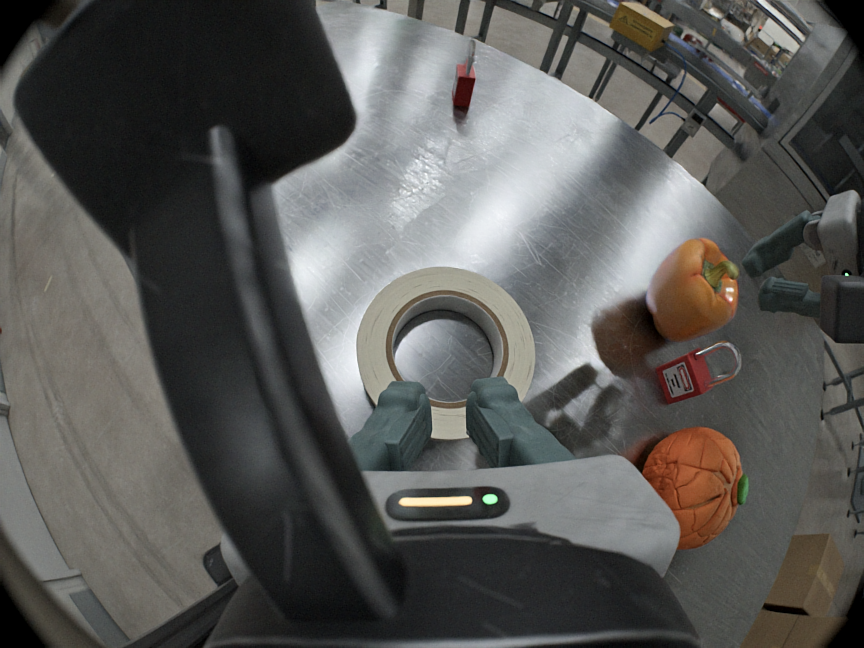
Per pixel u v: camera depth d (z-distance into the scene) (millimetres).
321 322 262
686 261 228
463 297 255
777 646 407
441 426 220
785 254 139
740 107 840
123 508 786
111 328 1016
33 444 741
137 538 758
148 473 861
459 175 334
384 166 328
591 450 249
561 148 376
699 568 212
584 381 269
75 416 856
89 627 416
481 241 306
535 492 50
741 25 4379
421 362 260
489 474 57
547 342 278
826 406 1321
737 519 232
